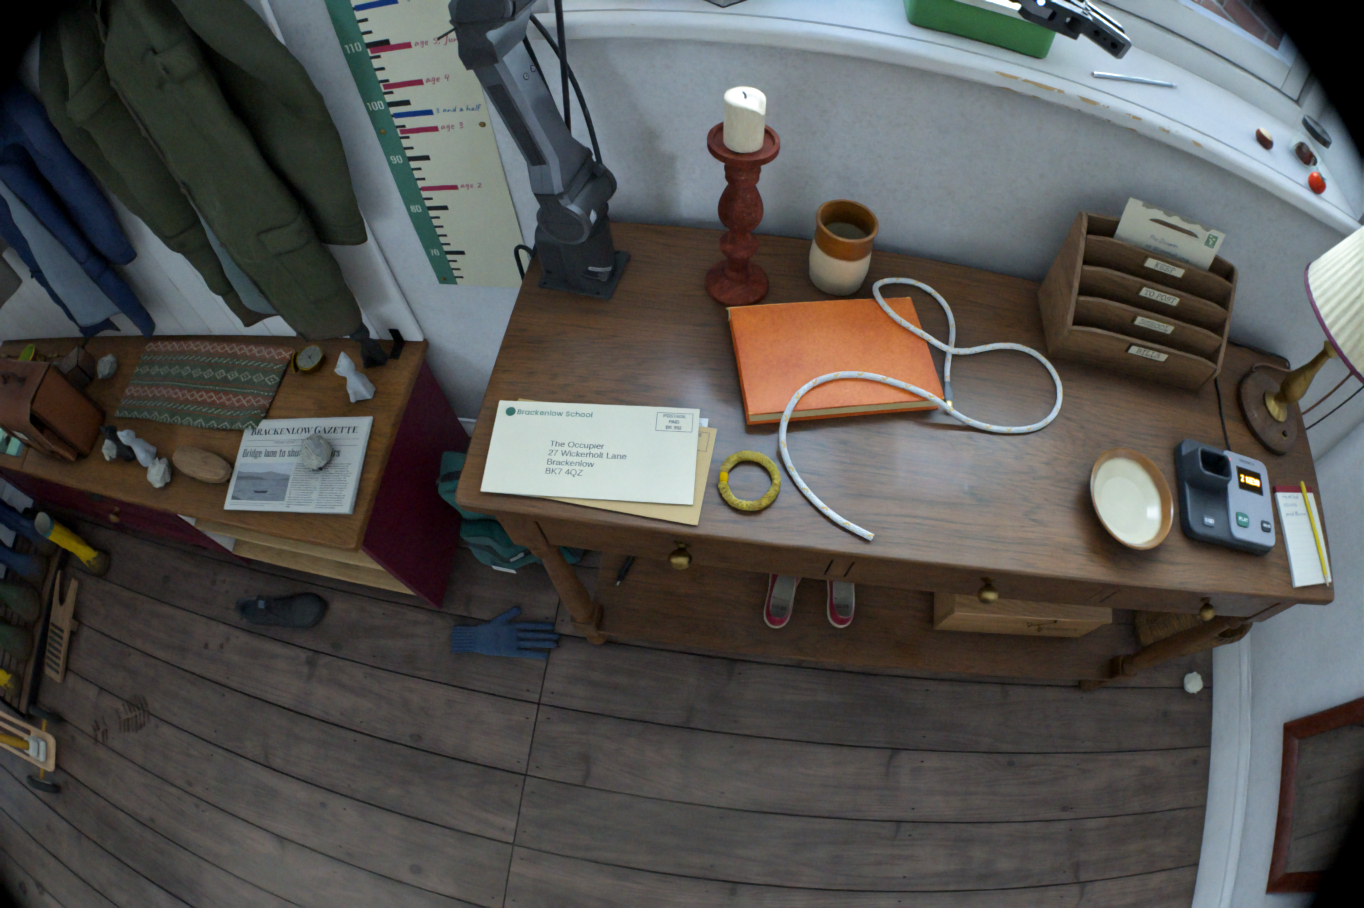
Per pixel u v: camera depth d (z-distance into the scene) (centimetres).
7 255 101.9
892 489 72.0
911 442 74.1
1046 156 66.6
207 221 82.0
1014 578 68.8
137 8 45.2
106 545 162.0
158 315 124.6
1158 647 104.5
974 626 123.4
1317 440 95.4
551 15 61.1
